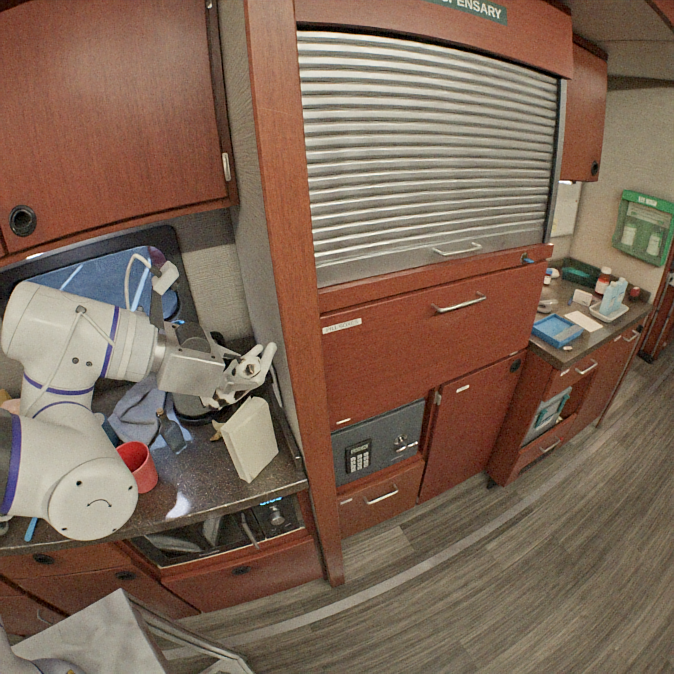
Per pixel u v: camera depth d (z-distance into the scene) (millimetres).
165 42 440
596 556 1071
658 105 927
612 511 1239
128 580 719
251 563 876
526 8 521
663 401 1779
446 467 1309
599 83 842
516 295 952
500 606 1006
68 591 659
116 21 384
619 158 1233
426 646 921
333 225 664
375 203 671
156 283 388
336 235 674
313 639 986
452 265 790
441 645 915
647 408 1764
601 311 1190
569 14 556
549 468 1560
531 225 885
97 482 247
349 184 632
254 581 952
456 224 776
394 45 521
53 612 690
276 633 1007
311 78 507
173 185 575
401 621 1027
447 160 684
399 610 1069
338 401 854
